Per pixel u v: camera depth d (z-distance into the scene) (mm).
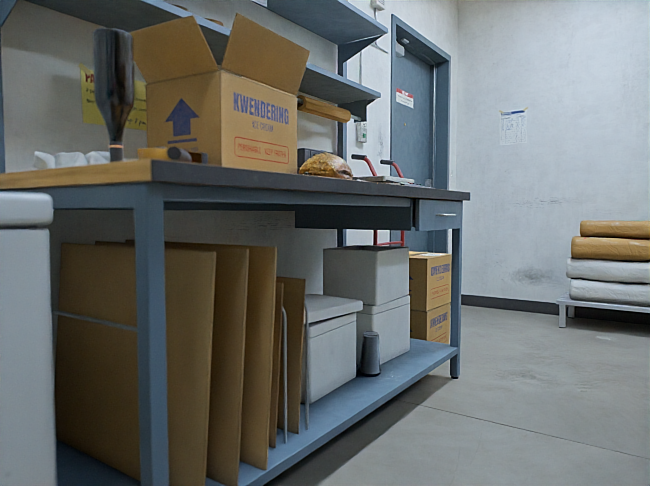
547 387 2313
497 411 2034
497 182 4158
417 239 4100
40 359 905
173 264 1160
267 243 2323
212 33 1655
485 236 4236
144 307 957
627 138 3618
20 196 867
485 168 4208
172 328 1156
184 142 1387
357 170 2976
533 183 3998
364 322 2091
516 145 4057
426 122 4172
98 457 1309
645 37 3527
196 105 1357
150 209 946
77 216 1568
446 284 2848
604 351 2915
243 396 1306
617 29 3620
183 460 1120
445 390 2274
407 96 3852
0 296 847
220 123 1318
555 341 3142
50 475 928
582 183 3798
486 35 4150
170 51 1336
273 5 2195
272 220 2347
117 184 996
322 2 2164
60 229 1525
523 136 4022
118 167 966
